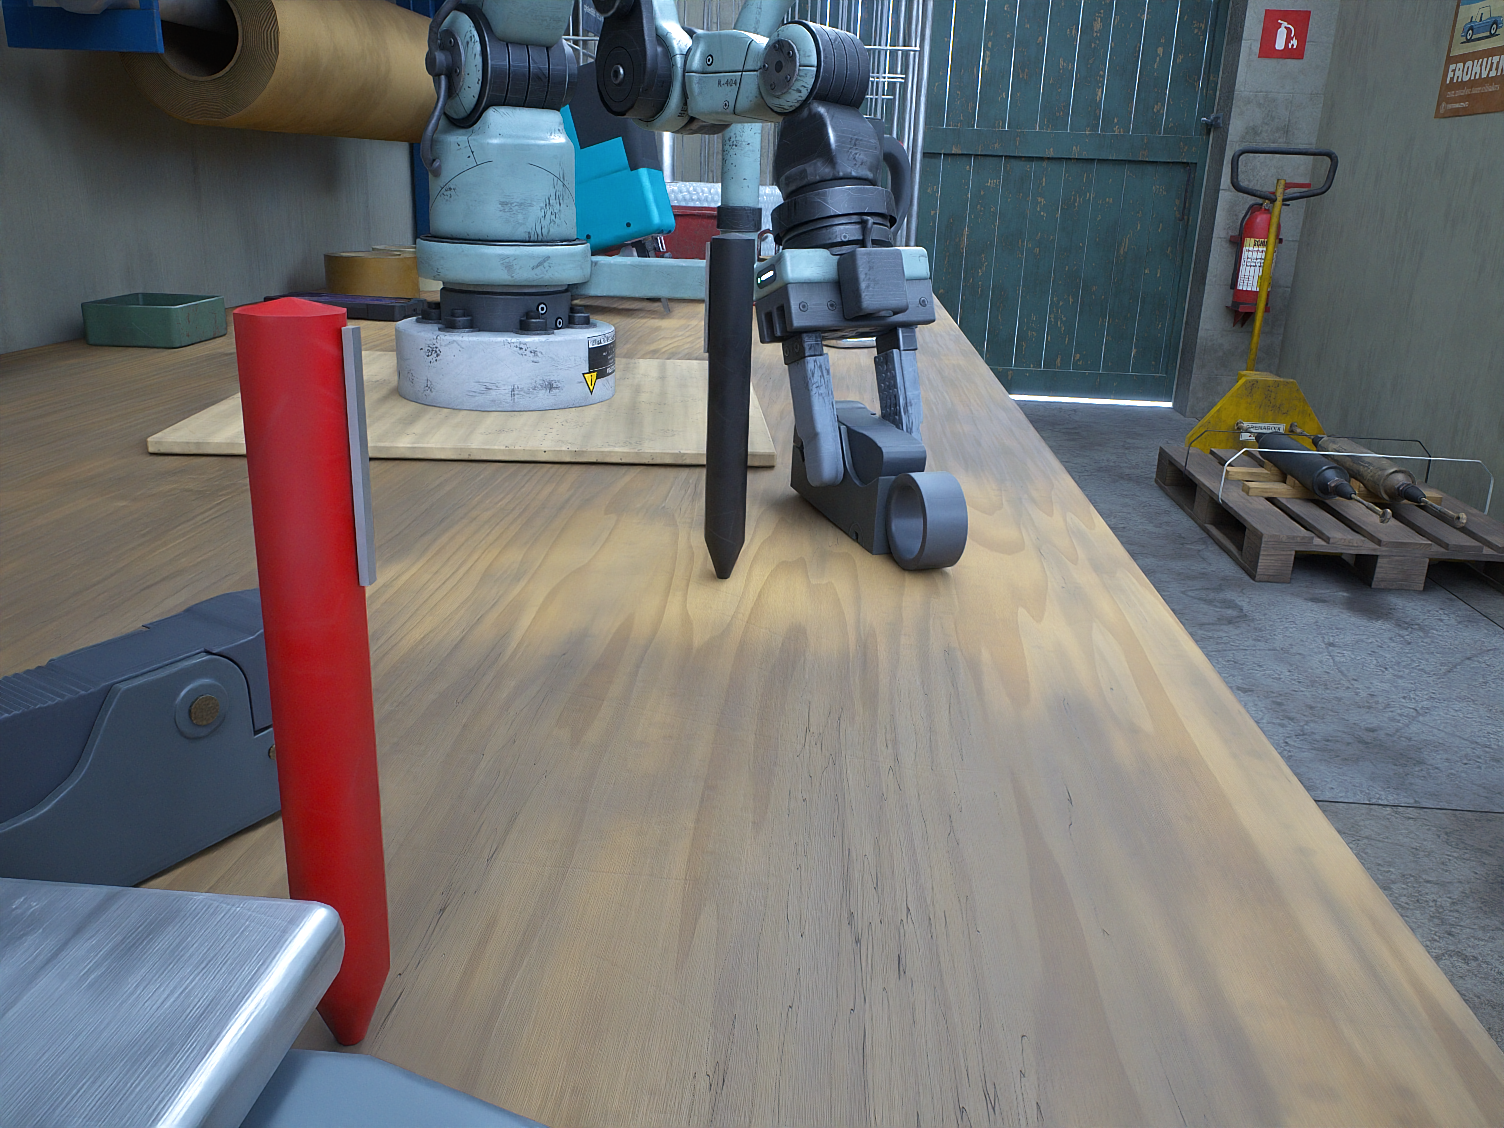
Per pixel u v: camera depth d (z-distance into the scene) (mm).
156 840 267
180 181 1200
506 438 676
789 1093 214
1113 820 311
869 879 280
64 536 506
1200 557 3665
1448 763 2380
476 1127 148
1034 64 5797
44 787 246
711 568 498
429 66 724
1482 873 1993
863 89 554
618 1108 209
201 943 143
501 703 365
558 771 325
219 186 1275
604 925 259
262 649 281
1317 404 5323
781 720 361
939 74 5841
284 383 177
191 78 989
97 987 134
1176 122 5831
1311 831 309
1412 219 4531
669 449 664
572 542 525
